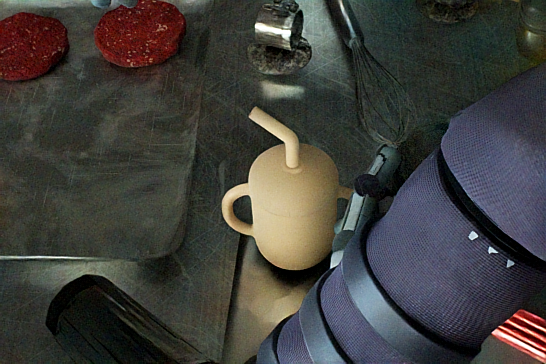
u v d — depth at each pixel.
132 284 0.920
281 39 1.071
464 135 0.406
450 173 0.415
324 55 1.110
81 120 1.055
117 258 0.914
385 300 0.430
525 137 0.381
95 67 1.107
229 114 1.056
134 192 0.987
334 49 1.116
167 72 1.097
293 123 1.045
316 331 0.458
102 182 0.997
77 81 1.094
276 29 1.068
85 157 1.020
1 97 1.082
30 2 1.180
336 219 0.960
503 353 0.858
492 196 0.393
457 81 1.077
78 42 1.136
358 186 0.690
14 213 0.976
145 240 0.948
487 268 0.406
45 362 0.869
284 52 1.102
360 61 1.102
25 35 1.125
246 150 1.022
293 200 0.845
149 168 1.007
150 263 0.935
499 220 0.393
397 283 0.428
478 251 0.405
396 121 1.041
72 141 1.035
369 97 1.065
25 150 1.030
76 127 1.048
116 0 1.175
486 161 0.395
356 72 1.050
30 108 1.070
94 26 1.153
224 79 1.091
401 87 1.011
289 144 0.838
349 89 1.074
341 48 1.117
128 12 1.142
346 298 0.448
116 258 0.914
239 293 0.909
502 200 0.390
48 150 1.029
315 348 0.456
